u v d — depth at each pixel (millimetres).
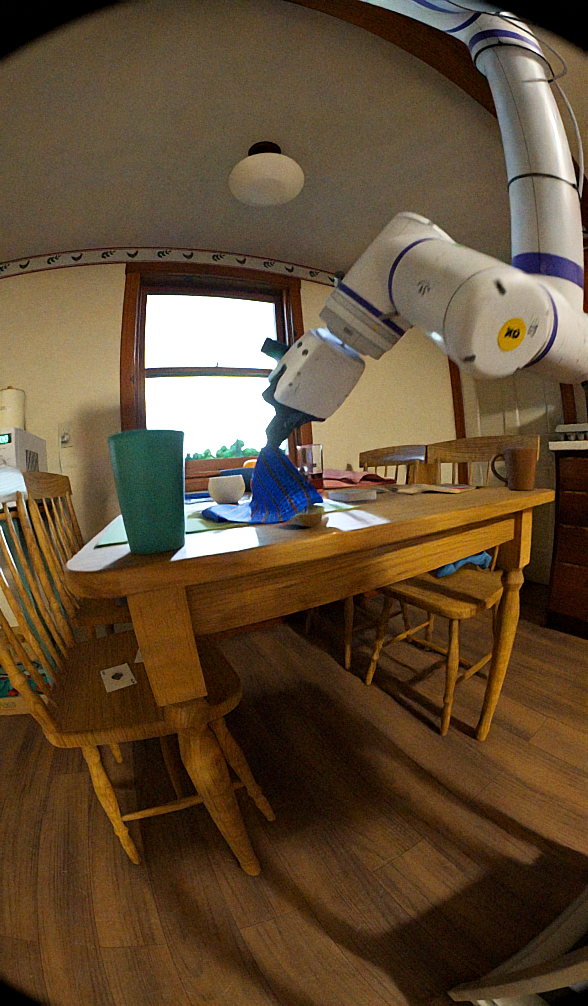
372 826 517
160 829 498
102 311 1121
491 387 1889
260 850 468
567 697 761
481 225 1020
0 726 703
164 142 530
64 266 973
